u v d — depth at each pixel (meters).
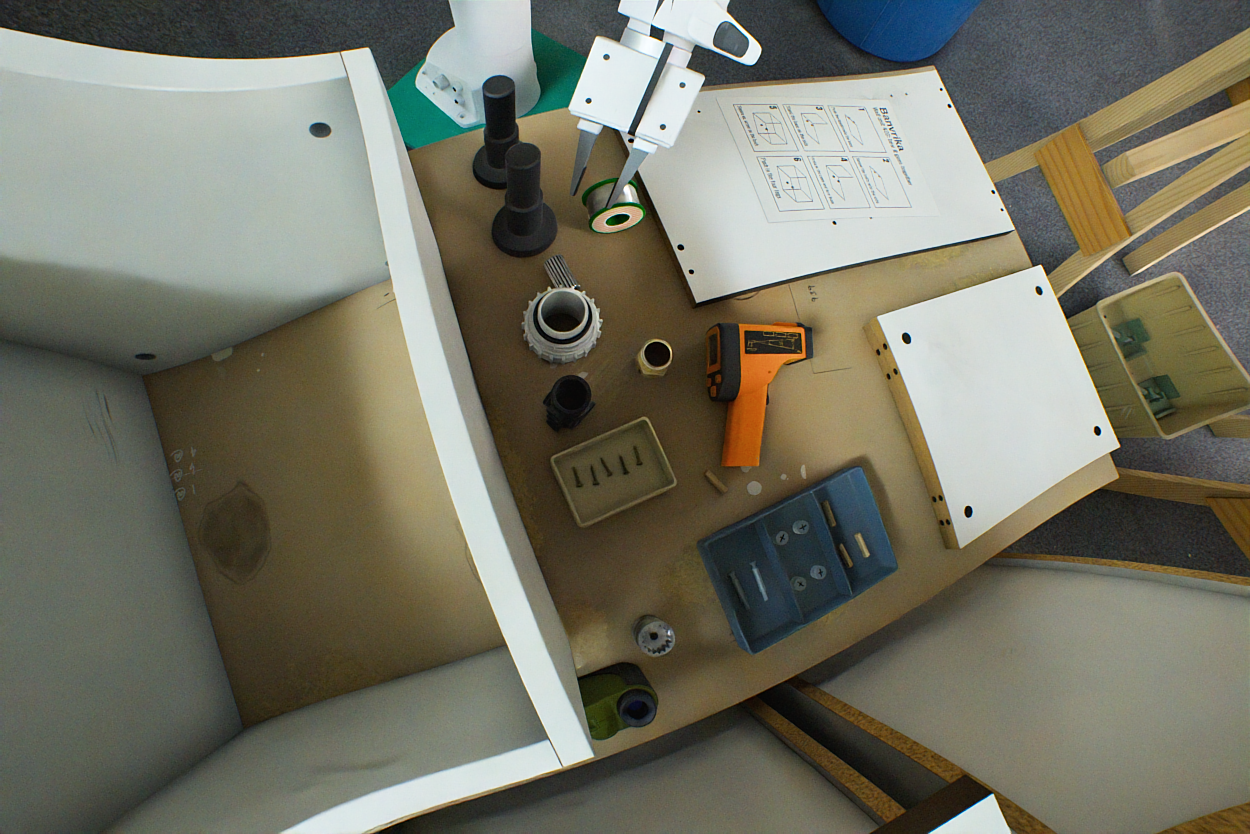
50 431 0.408
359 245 0.474
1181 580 0.482
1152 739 0.336
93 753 0.367
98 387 0.457
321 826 0.231
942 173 0.701
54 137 0.281
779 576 0.578
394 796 0.238
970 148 0.721
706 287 0.606
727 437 0.585
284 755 0.345
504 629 0.261
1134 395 1.287
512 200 0.511
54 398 0.421
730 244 0.619
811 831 0.360
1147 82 1.595
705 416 0.606
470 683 0.420
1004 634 0.520
